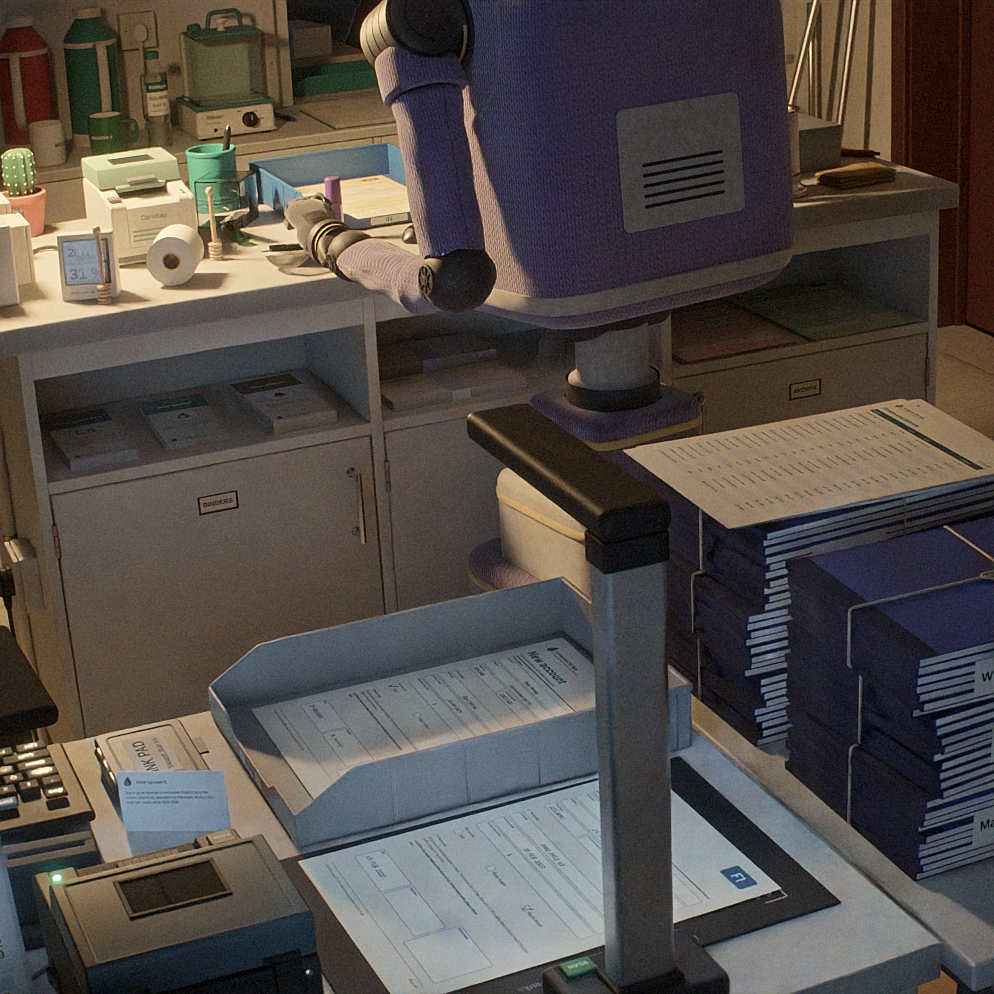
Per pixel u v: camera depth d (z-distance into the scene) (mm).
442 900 1435
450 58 2420
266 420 2931
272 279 2817
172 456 2835
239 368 3155
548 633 1846
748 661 1674
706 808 1548
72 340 2678
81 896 1210
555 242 2424
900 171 3339
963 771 1474
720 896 1428
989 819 1499
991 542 1621
